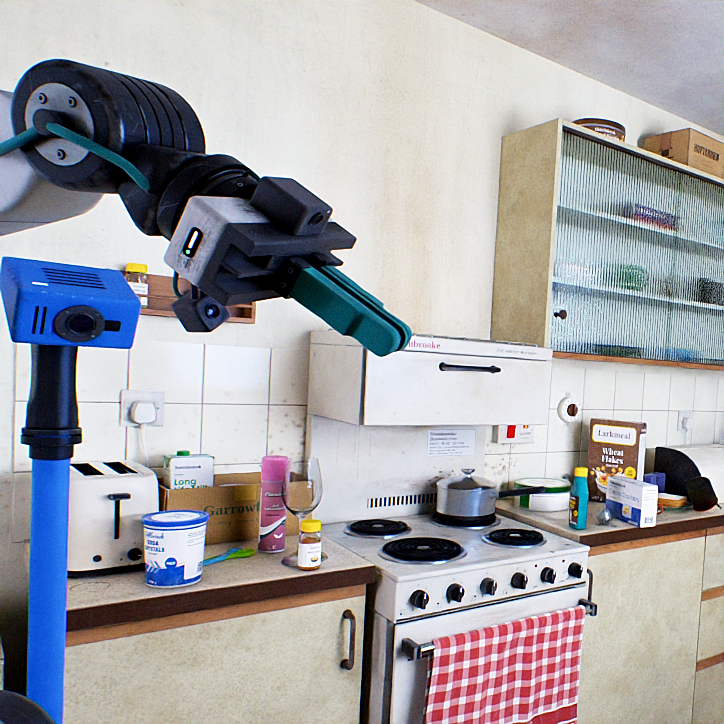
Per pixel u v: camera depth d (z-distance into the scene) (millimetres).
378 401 1709
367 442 2034
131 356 1673
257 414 1873
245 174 462
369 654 1646
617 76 2510
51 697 777
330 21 1920
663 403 2940
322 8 1903
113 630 1278
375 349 463
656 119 2783
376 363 1697
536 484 2314
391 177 2073
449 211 2209
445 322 2233
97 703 1273
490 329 2344
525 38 2265
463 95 2208
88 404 1625
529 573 1801
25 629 1587
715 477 2637
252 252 417
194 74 1717
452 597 1627
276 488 1608
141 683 1317
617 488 2236
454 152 2204
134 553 1407
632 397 2814
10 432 1541
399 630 1561
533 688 1742
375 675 1621
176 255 424
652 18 2079
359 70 1984
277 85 1844
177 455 1647
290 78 1864
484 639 1640
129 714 1308
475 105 2239
